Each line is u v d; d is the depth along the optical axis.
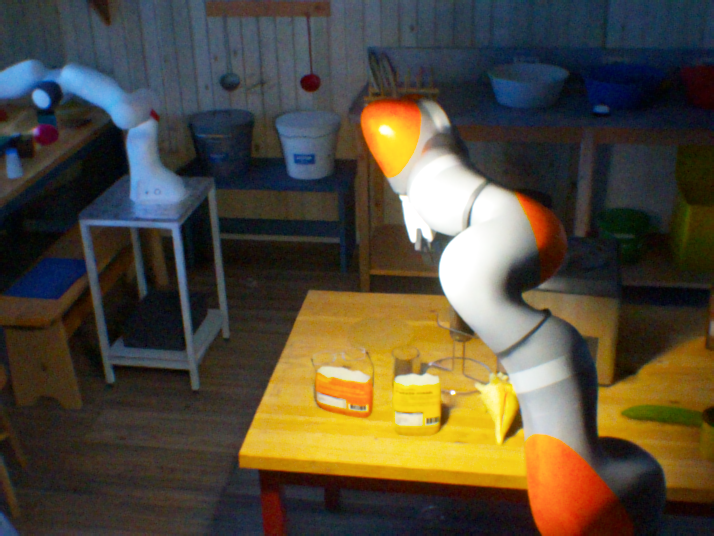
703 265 4.023
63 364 3.331
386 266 4.181
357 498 2.904
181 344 3.462
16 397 3.429
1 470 2.808
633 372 2.168
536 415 1.441
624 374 2.161
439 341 2.326
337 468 1.897
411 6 4.166
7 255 4.713
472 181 1.558
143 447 3.181
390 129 1.702
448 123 1.709
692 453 1.881
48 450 3.180
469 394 2.102
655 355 2.235
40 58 4.556
